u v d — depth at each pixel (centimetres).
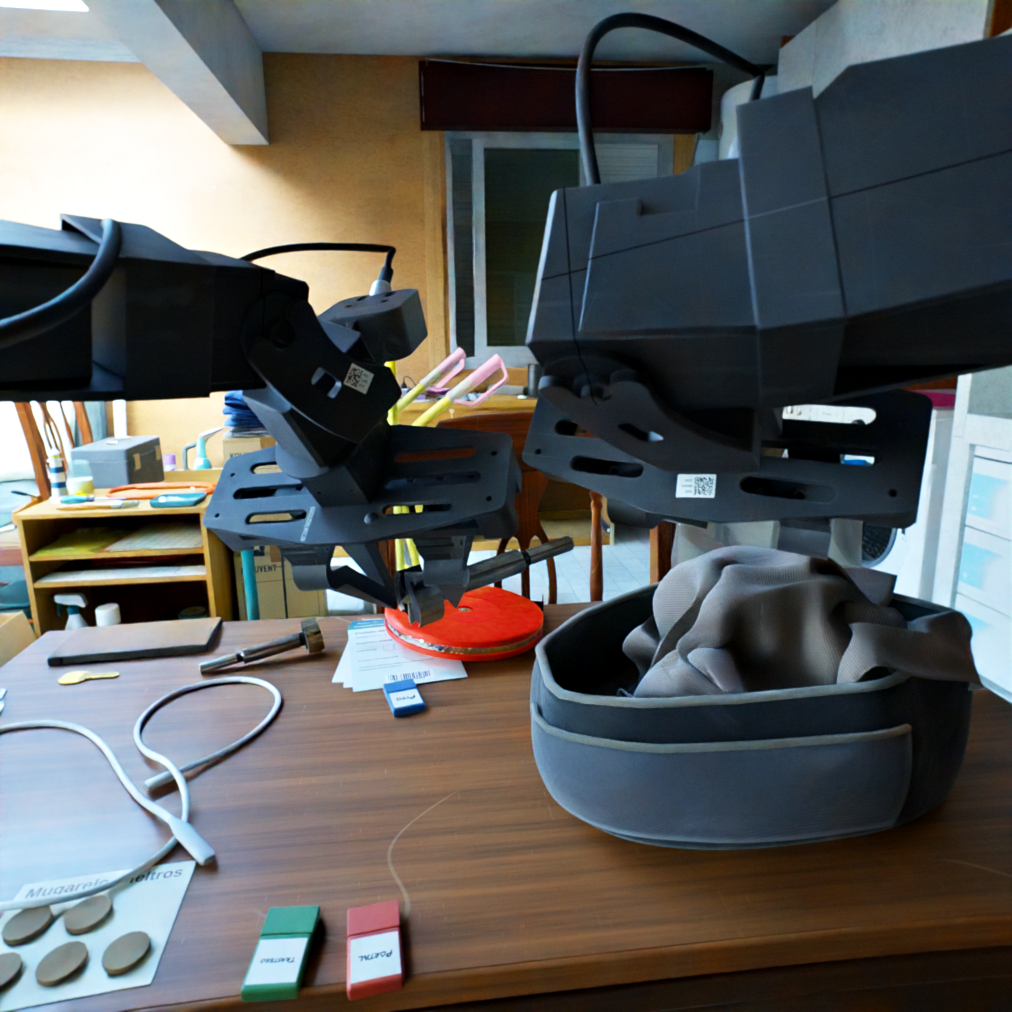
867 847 41.4
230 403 214.4
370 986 32.4
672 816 39.4
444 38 313.7
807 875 39.4
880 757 38.6
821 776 38.6
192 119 327.1
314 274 347.3
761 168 14.9
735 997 35.7
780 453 305.5
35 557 199.1
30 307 17.1
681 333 14.6
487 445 30.8
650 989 35.1
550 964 34.2
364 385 25.8
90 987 33.4
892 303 12.9
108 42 312.3
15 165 323.1
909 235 13.2
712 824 39.3
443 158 342.9
